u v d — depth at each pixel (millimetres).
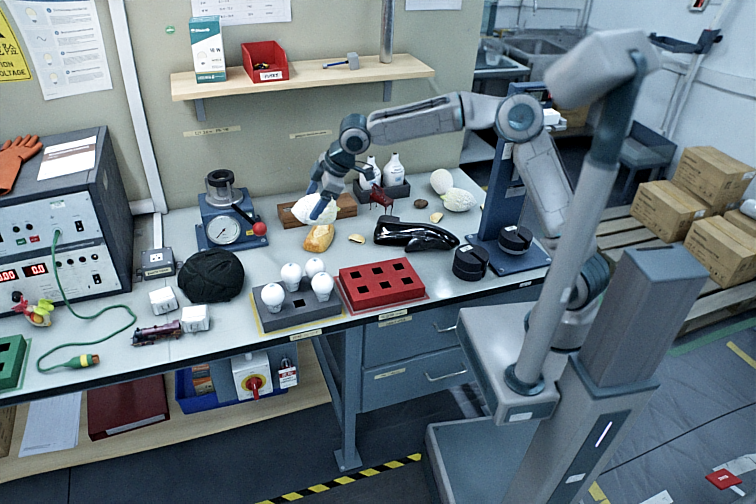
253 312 1320
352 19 1524
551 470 1100
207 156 1641
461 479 1533
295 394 1841
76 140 1336
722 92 2955
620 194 3540
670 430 1960
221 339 1240
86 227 1205
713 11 2939
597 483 1784
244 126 1621
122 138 1507
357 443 1910
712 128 3063
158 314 1303
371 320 1335
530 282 1471
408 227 1529
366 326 1379
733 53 2869
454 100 992
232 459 1842
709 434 1939
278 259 1507
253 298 1364
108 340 1226
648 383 934
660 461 1846
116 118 1463
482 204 1770
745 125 2867
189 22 1259
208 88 1331
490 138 4246
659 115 3459
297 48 1524
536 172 1005
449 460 1584
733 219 2676
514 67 3198
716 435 1935
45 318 1228
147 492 1719
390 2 1429
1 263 1173
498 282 1446
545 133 981
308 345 2035
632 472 1814
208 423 1733
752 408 2047
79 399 1782
